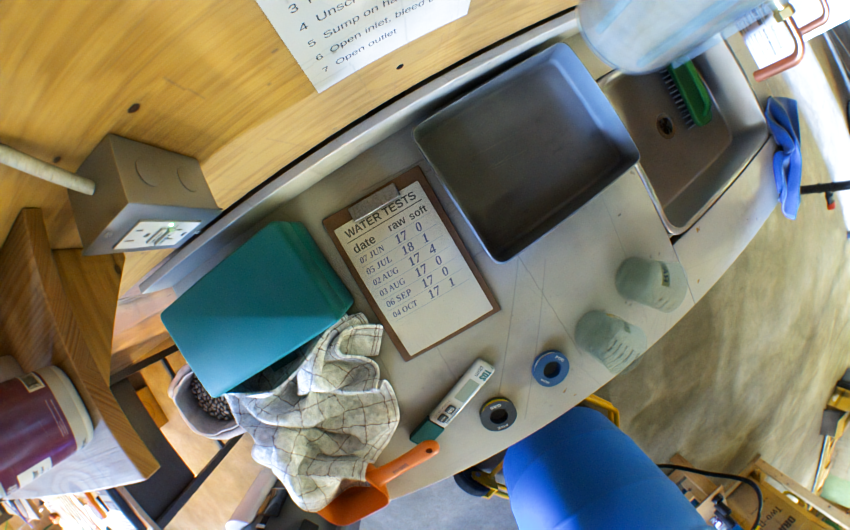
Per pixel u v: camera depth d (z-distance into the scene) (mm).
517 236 462
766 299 1303
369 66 287
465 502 1264
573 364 458
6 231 113
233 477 1261
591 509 620
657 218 467
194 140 218
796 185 441
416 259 460
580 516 619
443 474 451
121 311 546
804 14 1073
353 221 462
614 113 425
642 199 468
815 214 1324
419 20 256
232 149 270
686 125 595
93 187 139
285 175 393
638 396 1286
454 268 460
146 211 156
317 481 388
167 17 113
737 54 481
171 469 796
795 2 1100
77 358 118
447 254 460
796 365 1282
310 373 394
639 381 1289
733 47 482
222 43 155
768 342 1292
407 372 458
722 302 1303
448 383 457
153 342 1180
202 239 389
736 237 466
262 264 368
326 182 468
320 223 465
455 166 466
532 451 1011
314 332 365
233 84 194
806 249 1314
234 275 367
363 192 467
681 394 1284
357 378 444
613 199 468
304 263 375
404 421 455
